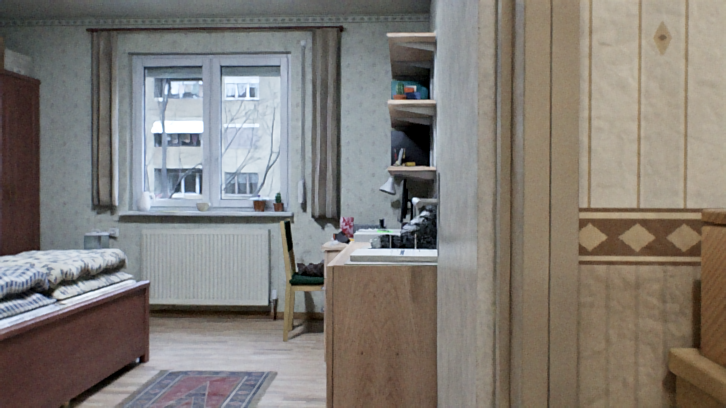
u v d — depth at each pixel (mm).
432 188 4695
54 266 3317
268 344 4654
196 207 5730
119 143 5665
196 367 4035
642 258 628
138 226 5664
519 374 636
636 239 628
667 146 625
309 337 4884
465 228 931
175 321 5471
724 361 540
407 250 2078
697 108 623
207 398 3411
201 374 3861
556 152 619
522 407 624
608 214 629
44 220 5711
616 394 631
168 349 4495
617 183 628
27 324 2815
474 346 810
